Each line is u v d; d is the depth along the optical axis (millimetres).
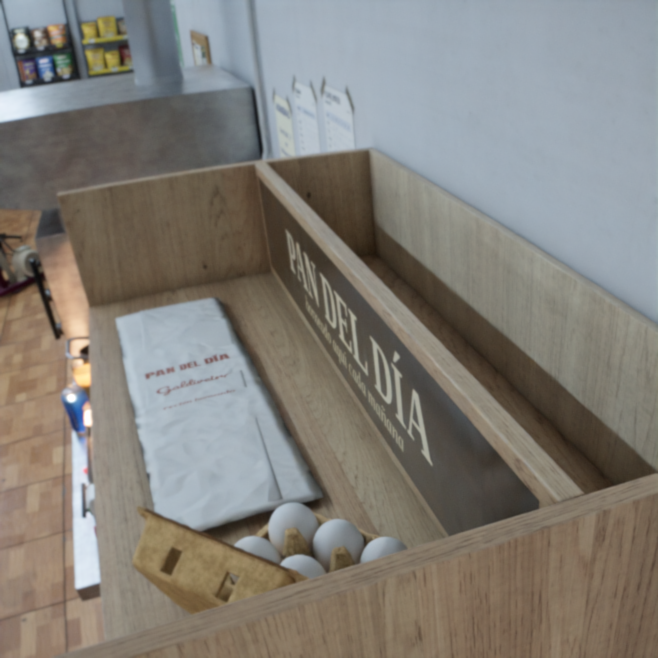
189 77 2182
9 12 6434
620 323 650
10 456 3274
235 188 1086
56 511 2960
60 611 2512
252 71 1971
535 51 666
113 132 1829
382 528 678
